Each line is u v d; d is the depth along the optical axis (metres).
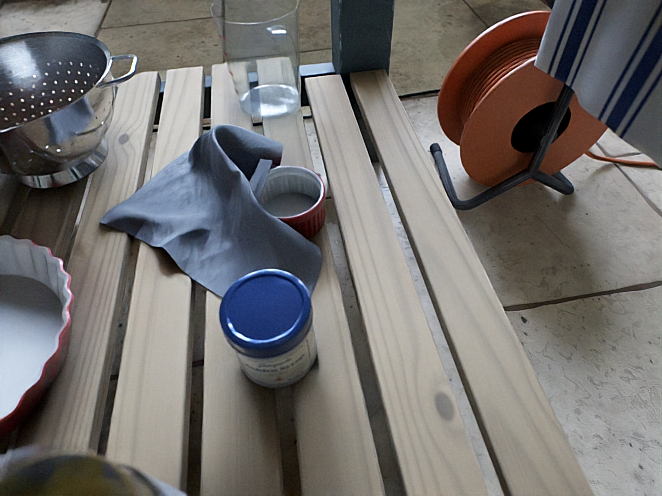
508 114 0.654
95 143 0.531
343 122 0.626
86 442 0.351
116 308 0.440
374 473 0.329
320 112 0.645
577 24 0.345
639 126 0.295
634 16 0.286
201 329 0.654
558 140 0.716
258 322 0.325
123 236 0.495
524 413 0.354
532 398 0.362
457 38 1.241
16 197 0.549
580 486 0.319
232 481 0.329
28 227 0.509
